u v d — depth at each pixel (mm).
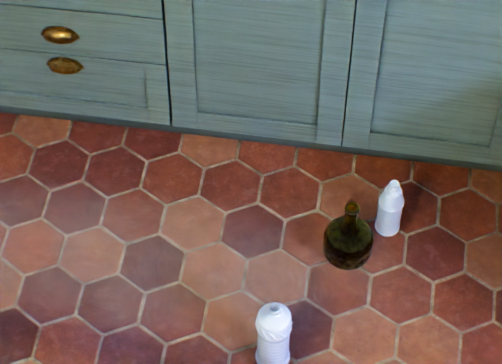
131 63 3036
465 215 3191
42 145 3324
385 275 3072
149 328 2968
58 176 3256
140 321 2981
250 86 3055
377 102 3032
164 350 2931
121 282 3050
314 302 3021
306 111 3102
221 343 2944
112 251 3108
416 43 2836
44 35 2973
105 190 3229
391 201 3021
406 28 2800
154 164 3285
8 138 3337
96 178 3254
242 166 3284
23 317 2980
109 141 3334
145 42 2964
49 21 2949
